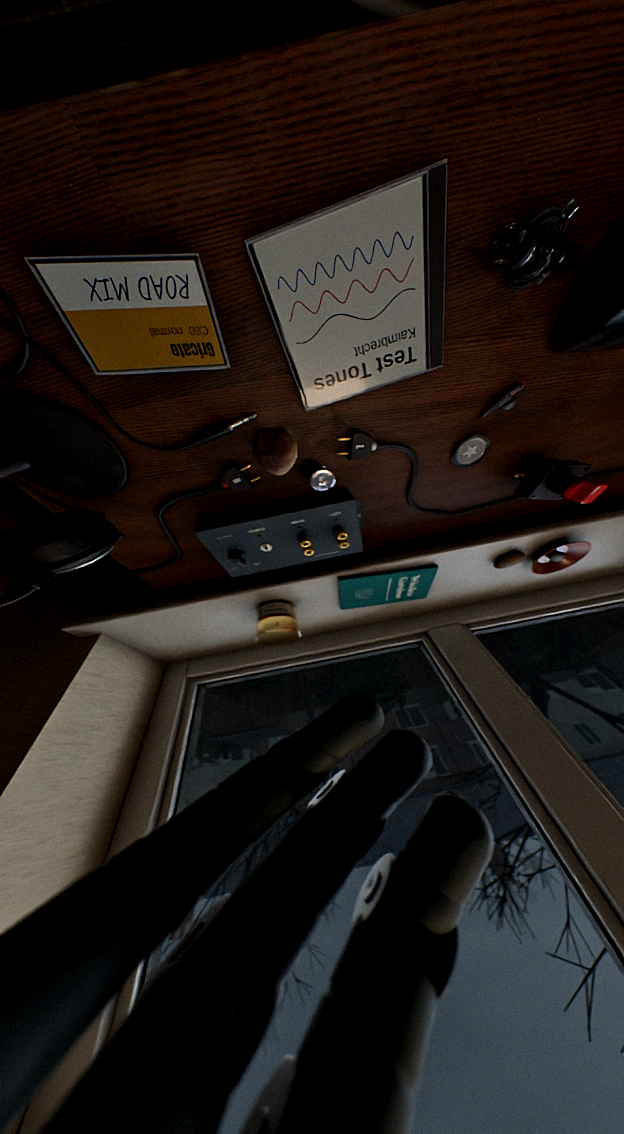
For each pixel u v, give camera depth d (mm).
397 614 567
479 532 501
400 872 53
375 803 62
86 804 349
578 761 352
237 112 152
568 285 232
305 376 249
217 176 167
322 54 143
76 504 322
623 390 311
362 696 71
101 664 438
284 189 174
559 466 325
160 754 437
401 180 178
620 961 247
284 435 268
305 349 234
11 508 452
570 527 419
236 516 351
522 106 164
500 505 429
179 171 164
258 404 268
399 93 155
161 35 449
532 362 274
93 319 198
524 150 176
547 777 335
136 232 179
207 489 324
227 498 346
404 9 396
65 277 181
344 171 172
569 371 286
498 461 363
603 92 164
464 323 242
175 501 333
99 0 424
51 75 461
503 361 270
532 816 327
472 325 244
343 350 238
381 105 157
